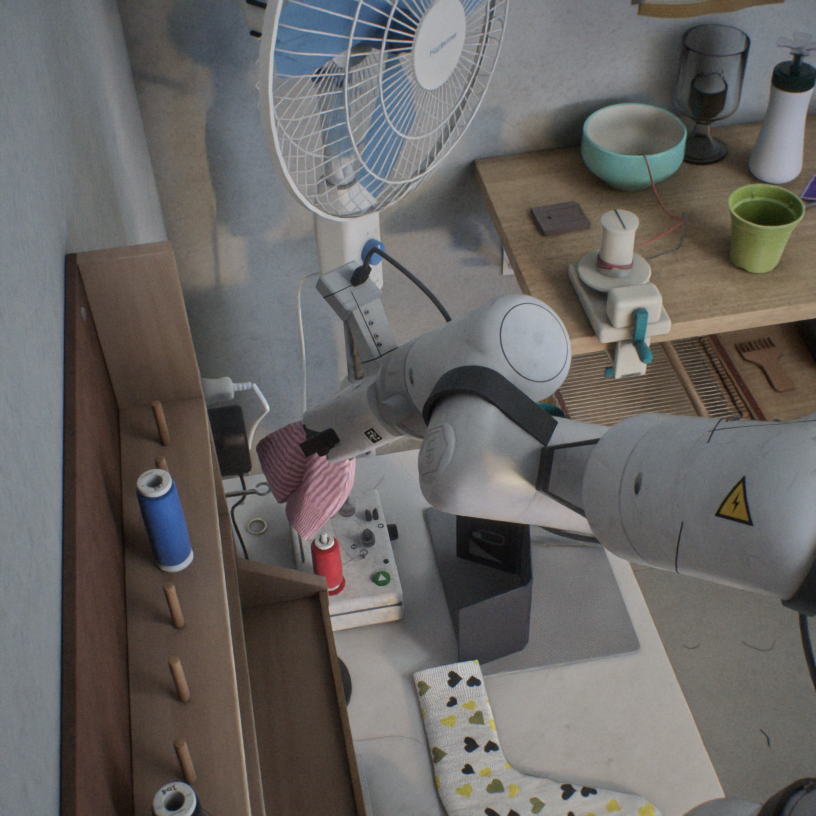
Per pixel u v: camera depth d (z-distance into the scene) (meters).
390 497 1.373
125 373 0.776
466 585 1.277
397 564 1.305
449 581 1.282
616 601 1.257
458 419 0.773
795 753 1.945
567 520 0.807
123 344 0.760
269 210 1.774
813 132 1.799
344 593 1.221
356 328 0.918
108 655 0.599
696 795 1.107
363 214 1.347
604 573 1.283
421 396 0.852
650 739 1.148
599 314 1.488
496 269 1.932
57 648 0.515
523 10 1.627
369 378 0.922
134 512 0.733
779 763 1.933
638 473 0.624
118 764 0.577
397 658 1.221
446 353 0.819
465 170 1.789
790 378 1.978
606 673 1.201
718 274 1.572
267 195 1.756
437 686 1.185
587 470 0.661
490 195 1.711
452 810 1.095
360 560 1.249
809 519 0.537
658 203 1.685
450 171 1.786
